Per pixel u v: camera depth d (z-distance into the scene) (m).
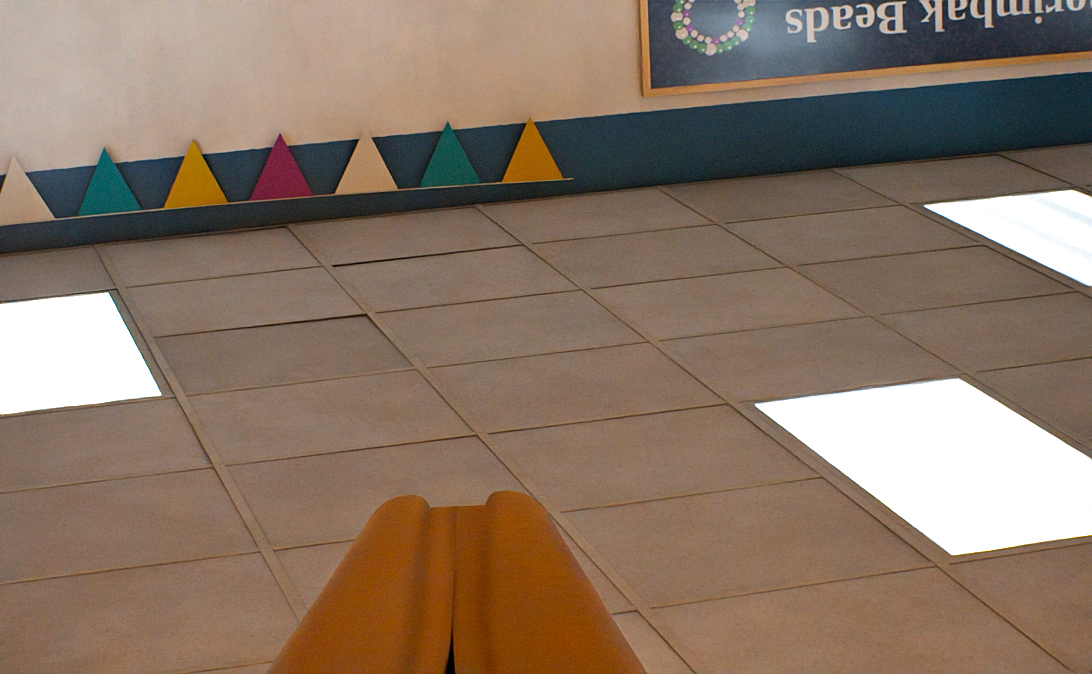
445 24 8.473
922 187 8.589
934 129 9.011
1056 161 8.915
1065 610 4.933
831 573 5.195
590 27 8.604
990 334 6.825
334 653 0.081
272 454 6.115
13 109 8.165
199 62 8.289
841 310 7.137
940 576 5.146
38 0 8.109
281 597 5.201
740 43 8.737
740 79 8.766
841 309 7.147
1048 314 6.993
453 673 0.084
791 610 5.008
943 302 7.174
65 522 5.695
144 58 8.239
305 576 5.314
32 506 5.813
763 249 7.843
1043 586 5.061
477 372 6.705
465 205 8.628
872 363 6.611
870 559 5.260
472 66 8.529
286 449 6.148
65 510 5.775
